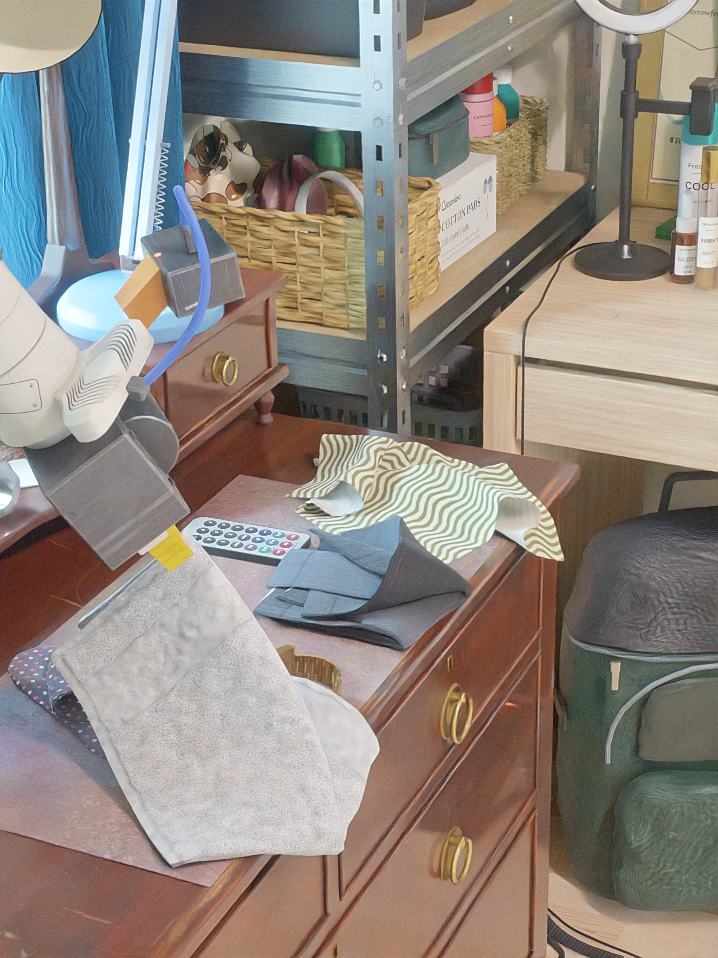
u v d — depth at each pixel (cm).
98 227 195.5
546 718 189.2
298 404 282.9
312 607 153.7
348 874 147.2
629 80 226.6
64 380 119.6
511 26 227.1
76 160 192.7
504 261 238.4
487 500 166.8
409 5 207.0
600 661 232.7
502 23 224.3
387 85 198.5
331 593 155.9
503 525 167.2
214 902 123.0
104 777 135.5
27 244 187.9
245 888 126.4
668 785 232.6
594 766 237.4
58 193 174.5
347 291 213.0
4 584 161.5
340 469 176.4
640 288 229.7
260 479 178.5
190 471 180.6
